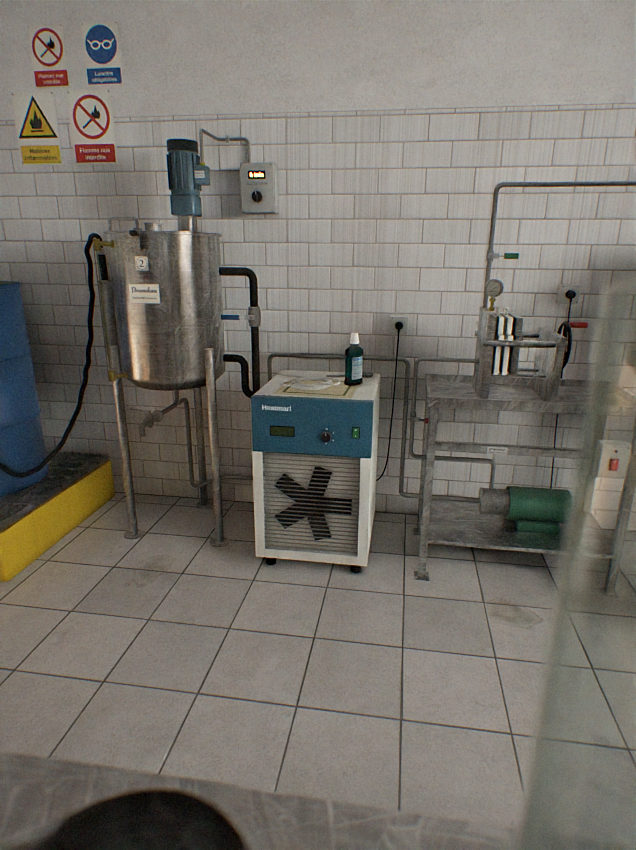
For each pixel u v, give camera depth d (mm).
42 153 2474
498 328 1952
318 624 1913
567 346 1959
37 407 2496
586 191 2200
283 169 2347
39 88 2394
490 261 2063
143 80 2323
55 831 238
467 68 2134
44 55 2350
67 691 1608
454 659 1752
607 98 2095
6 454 2312
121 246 2034
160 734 1466
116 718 1515
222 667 1708
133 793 251
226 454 2797
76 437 2901
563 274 2305
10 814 381
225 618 1939
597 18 2025
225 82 2277
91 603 2015
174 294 2070
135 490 2945
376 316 2474
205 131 2184
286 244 2438
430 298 2415
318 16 2156
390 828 375
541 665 1730
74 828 243
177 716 1524
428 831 373
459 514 2359
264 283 2505
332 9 2142
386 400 2585
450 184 2266
